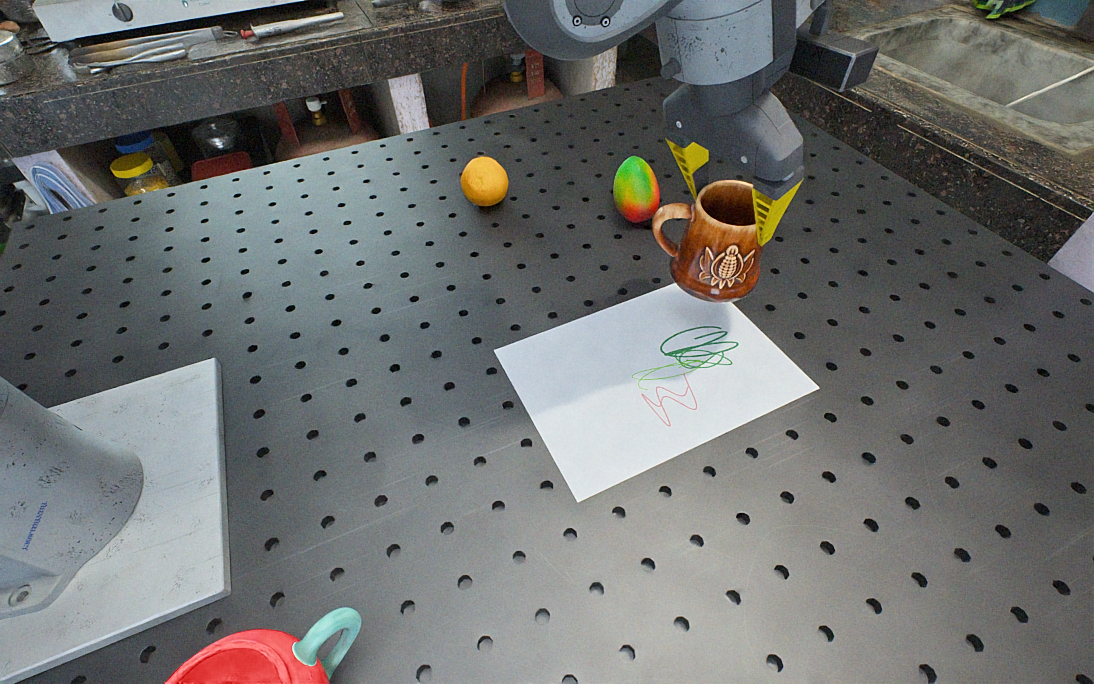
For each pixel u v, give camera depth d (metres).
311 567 0.460
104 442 0.492
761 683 0.395
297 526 0.485
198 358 0.623
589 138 0.937
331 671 0.384
